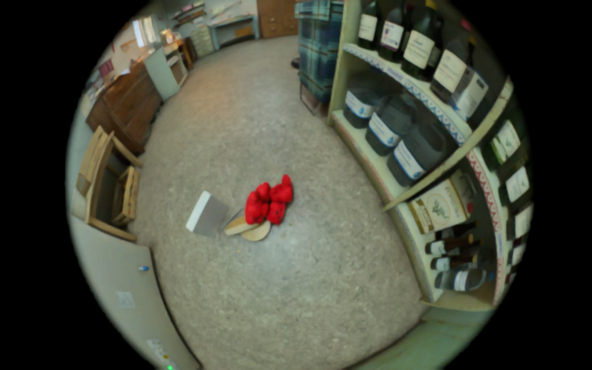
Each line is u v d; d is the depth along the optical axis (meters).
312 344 0.347
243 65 1.383
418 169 0.403
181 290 0.417
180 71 1.257
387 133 0.478
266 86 1.063
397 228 0.560
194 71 1.593
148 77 0.700
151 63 0.647
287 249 0.545
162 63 0.768
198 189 0.654
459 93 0.174
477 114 0.200
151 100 0.856
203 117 0.914
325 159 0.727
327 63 0.520
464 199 0.238
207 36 1.710
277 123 0.843
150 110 0.861
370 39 0.304
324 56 0.495
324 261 0.523
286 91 1.014
